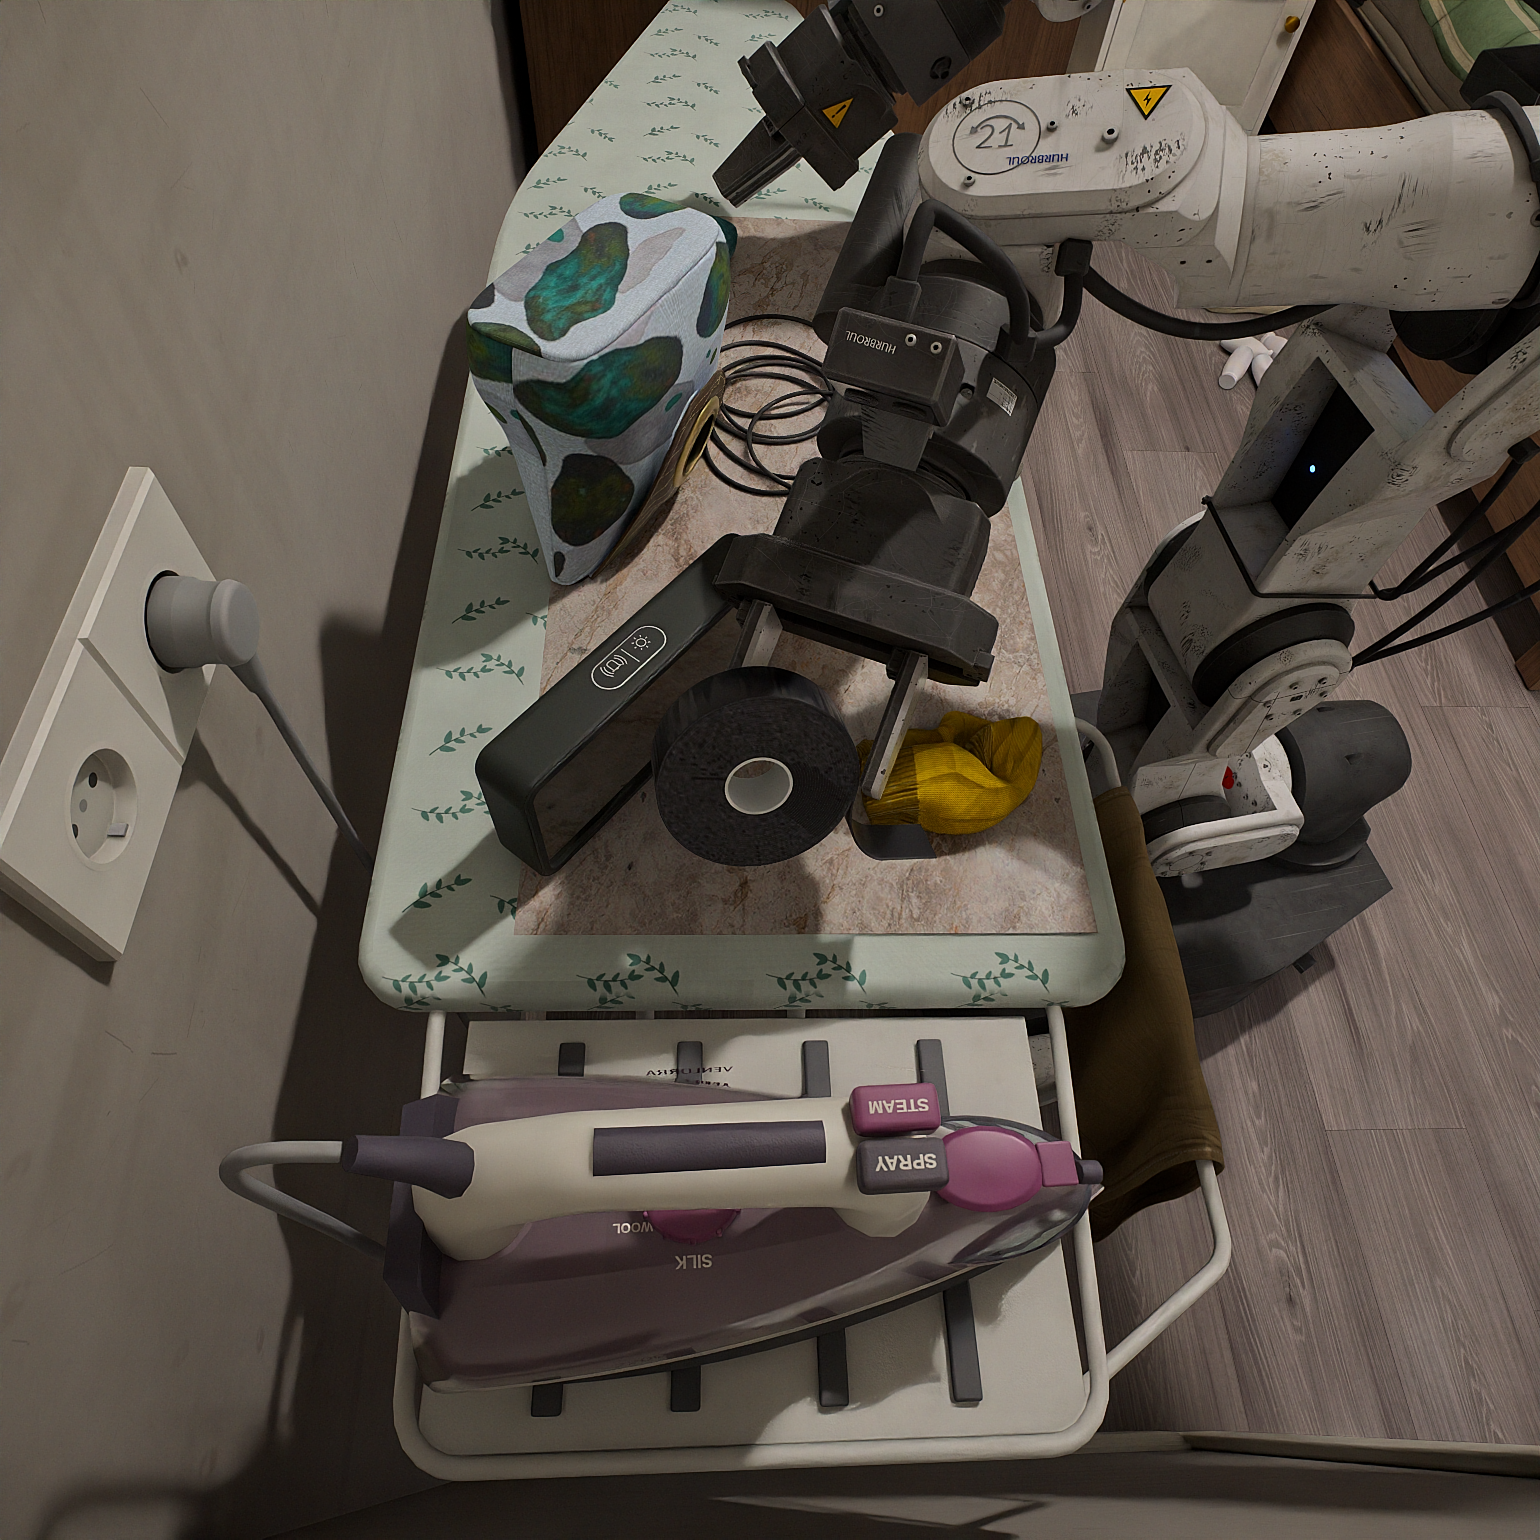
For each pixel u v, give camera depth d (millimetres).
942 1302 441
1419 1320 1236
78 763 351
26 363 337
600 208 568
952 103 424
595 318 509
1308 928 1314
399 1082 759
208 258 459
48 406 348
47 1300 352
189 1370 451
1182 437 2062
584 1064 482
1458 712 1732
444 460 874
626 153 871
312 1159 292
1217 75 2451
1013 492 683
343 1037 640
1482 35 1856
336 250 616
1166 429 2072
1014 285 374
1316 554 830
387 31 710
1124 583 1842
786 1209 428
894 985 498
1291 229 412
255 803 512
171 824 431
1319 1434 1167
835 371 352
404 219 753
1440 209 393
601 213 565
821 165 730
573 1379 401
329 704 611
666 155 873
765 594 432
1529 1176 1333
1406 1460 743
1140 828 614
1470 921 1525
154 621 394
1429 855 1580
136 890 389
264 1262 527
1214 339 474
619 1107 446
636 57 959
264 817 522
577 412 510
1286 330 2272
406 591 766
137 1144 407
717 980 492
